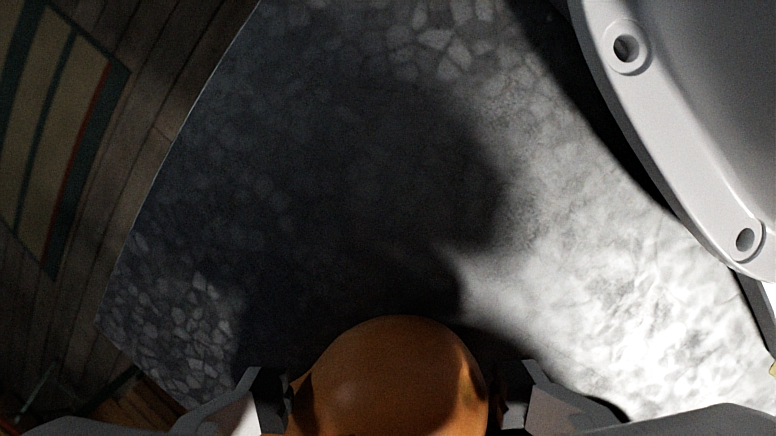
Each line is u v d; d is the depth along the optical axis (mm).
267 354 178
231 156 148
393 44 123
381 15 120
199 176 154
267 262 161
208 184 155
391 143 134
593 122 116
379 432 99
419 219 141
